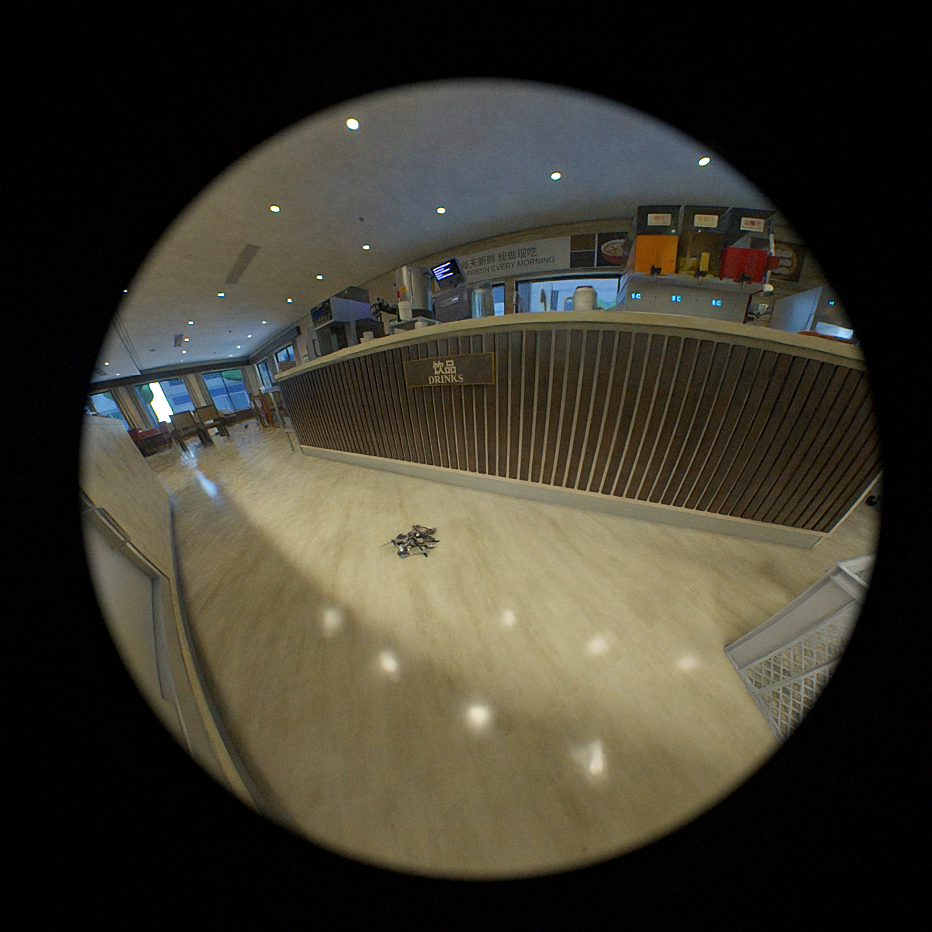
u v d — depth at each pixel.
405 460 1.361
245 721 0.273
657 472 0.768
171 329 2.423
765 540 0.667
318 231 1.692
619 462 0.822
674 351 0.553
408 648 0.495
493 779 0.252
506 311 2.857
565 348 0.704
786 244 1.017
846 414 0.338
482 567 0.752
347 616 0.565
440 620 0.573
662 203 1.306
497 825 0.189
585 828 0.171
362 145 0.849
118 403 3.073
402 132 0.809
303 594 0.617
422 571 0.739
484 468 1.122
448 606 0.615
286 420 1.989
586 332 0.657
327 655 0.453
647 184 1.136
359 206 1.484
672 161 0.844
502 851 0.157
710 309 0.653
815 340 0.319
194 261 1.326
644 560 0.709
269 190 0.970
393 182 1.267
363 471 1.537
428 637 0.526
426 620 0.572
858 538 0.520
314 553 0.796
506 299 2.763
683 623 0.474
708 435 0.617
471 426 1.031
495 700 0.385
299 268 2.319
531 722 0.339
